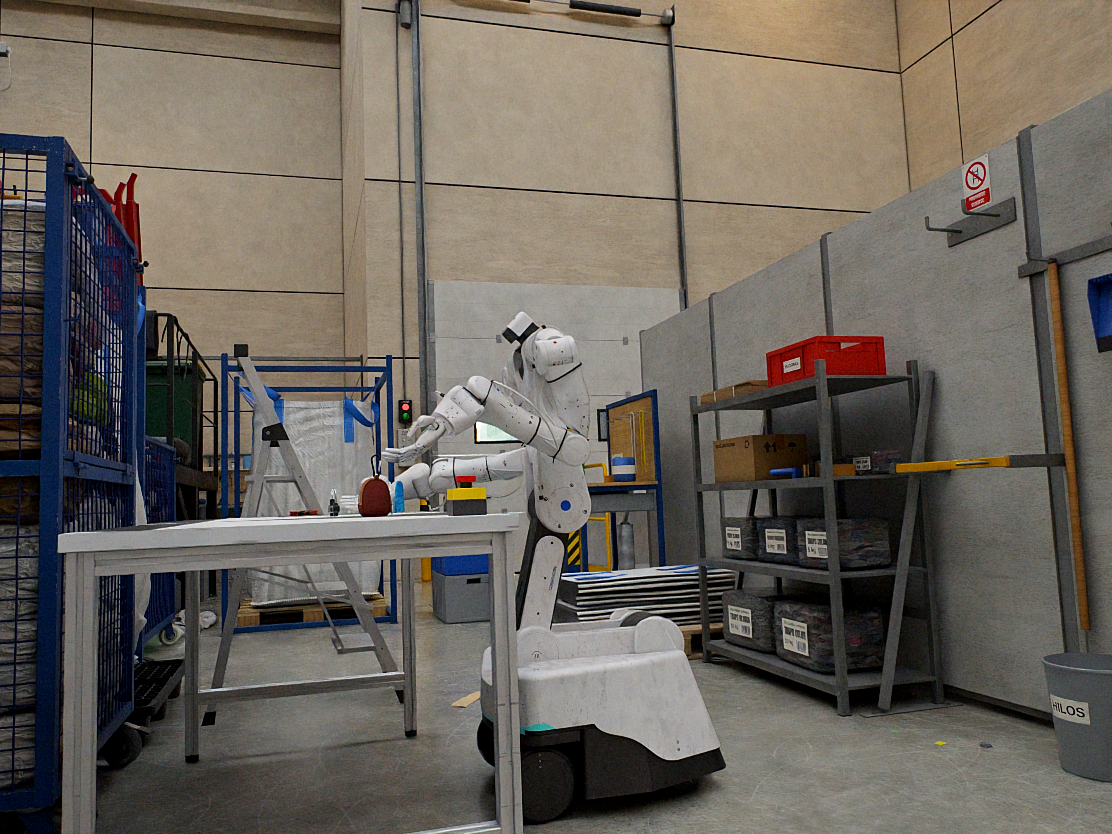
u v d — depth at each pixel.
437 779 2.544
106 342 2.692
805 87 11.205
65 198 2.121
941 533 3.255
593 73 10.367
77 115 13.626
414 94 9.704
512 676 1.607
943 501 3.243
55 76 13.595
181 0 13.852
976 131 10.364
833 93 11.319
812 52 11.293
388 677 3.024
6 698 1.984
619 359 9.968
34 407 2.091
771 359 3.660
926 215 3.316
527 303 9.724
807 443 4.118
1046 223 2.781
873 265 3.628
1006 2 9.904
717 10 10.950
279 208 14.357
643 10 10.649
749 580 4.671
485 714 2.363
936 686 3.190
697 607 4.438
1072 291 2.690
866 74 11.501
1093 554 2.627
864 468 3.359
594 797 2.161
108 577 2.566
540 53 10.198
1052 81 9.307
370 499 2.000
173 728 3.264
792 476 3.498
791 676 3.395
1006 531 2.953
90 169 13.609
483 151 9.871
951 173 3.186
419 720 3.242
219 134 14.209
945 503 3.233
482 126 9.899
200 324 13.818
